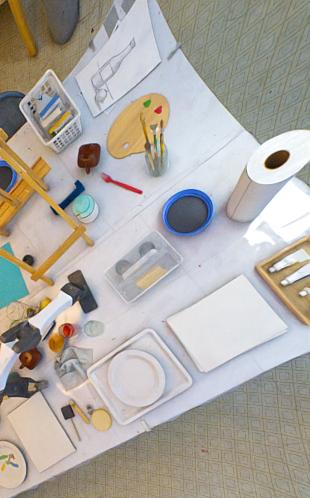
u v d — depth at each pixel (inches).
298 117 59.88
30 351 46.88
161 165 40.76
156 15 43.20
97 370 44.40
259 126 61.85
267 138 61.16
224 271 38.08
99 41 46.40
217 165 38.84
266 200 30.91
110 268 44.30
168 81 41.91
